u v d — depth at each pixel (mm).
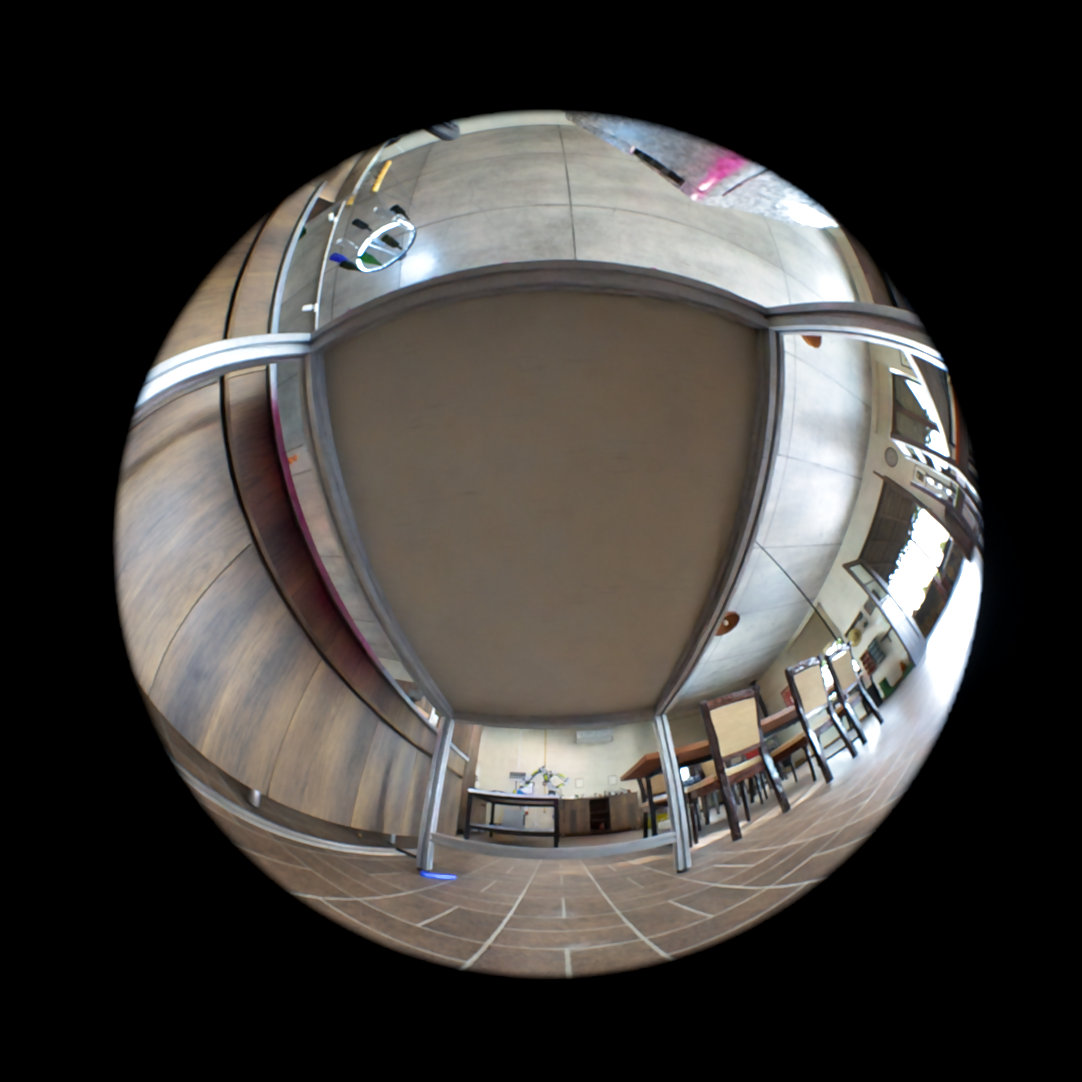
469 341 380
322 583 728
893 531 2345
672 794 667
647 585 658
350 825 400
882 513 2288
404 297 290
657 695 984
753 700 1136
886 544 2460
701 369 391
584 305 345
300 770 355
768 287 1169
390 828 601
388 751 880
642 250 1267
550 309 351
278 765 279
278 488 512
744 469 491
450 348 385
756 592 3288
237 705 240
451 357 394
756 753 1821
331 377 381
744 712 1098
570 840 2317
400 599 698
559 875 563
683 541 590
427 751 1245
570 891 343
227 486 309
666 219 957
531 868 696
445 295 293
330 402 411
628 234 1168
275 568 507
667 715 5376
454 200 834
